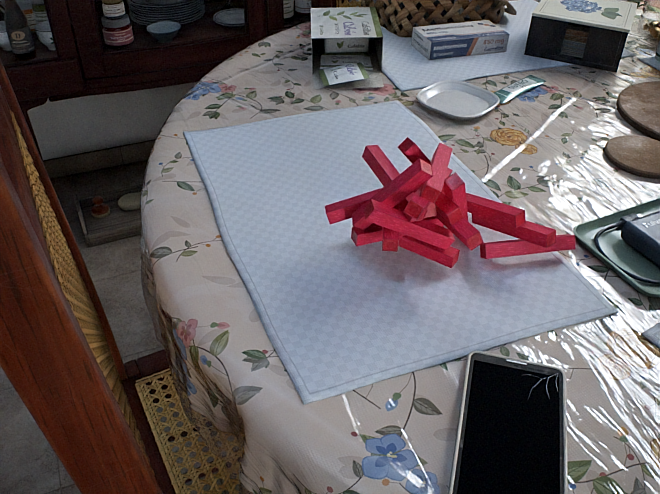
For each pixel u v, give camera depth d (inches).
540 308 21.42
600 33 36.49
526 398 18.08
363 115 32.26
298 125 31.30
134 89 62.82
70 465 13.54
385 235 21.38
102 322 30.99
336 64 36.43
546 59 38.76
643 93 34.35
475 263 23.28
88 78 60.84
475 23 40.20
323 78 35.10
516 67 37.58
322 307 21.34
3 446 50.47
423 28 39.23
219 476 29.43
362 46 37.92
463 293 22.00
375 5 42.31
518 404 17.91
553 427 17.30
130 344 59.51
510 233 23.16
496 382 18.52
